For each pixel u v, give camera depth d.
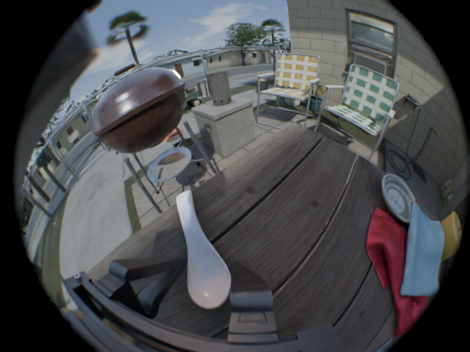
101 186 1.170
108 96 0.242
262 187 0.186
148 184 1.085
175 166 0.710
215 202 0.177
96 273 0.091
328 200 0.159
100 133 0.281
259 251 0.130
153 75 0.309
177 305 0.089
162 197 0.969
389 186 0.139
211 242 0.147
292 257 0.120
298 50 1.441
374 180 0.164
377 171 0.175
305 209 0.156
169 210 0.174
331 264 0.104
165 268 0.083
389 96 0.566
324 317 0.065
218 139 1.039
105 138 0.312
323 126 1.450
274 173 0.201
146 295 0.059
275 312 0.082
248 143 1.294
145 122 0.353
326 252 0.115
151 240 0.143
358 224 0.126
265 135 1.381
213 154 1.254
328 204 0.155
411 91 0.488
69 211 0.902
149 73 0.305
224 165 1.132
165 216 0.168
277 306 0.086
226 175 0.208
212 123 0.953
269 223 0.151
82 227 0.747
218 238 0.154
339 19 0.590
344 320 0.054
